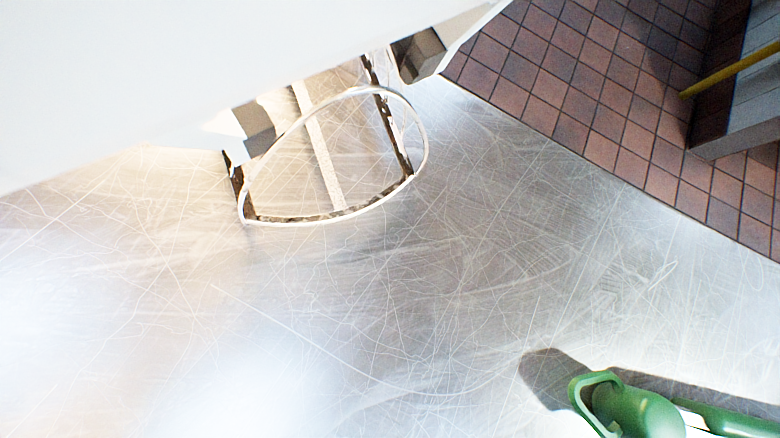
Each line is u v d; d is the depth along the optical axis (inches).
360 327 6.39
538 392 6.92
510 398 6.75
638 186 57.12
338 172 7.06
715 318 8.45
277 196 6.63
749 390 8.14
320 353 6.11
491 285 7.26
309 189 6.82
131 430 5.24
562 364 7.20
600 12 65.72
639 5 68.83
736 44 64.63
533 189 8.15
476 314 7.01
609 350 7.55
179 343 5.64
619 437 6.74
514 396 6.78
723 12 71.75
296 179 6.81
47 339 5.28
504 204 7.85
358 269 6.65
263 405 5.71
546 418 6.83
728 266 8.97
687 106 64.76
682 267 8.62
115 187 5.99
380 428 6.05
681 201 58.47
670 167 59.89
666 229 8.82
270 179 6.68
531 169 8.29
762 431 6.69
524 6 61.33
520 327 7.18
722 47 67.04
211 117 2.60
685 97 64.31
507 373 6.86
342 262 6.61
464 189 7.69
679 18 70.59
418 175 7.50
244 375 5.75
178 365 5.56
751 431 6.64
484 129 8.25
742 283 8.93
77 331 5.38
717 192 60.88
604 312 7.77
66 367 5.25
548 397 6.94
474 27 3.83
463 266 7.21
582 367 7.29
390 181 7.30
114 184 6.00
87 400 5.21
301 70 2.13
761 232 60.72
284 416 5.74
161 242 5.95
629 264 8.27
